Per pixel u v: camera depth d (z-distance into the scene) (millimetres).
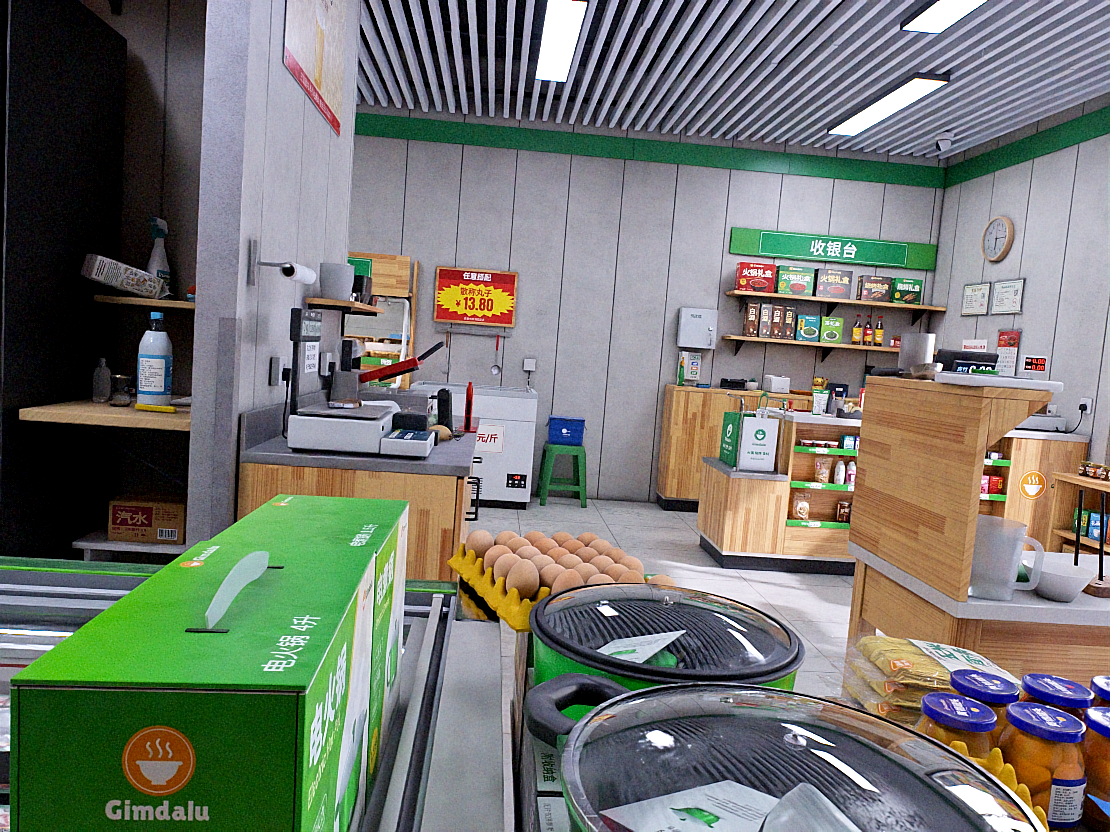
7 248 2067
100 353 2595
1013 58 4282
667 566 4531
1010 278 5433
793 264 6311
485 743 719
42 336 2255
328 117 2936
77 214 2395
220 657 400
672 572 4415
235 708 373
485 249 6155
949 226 6219
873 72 4600
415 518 2186
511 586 1036
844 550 4572
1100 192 4667
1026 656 1449
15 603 1050
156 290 2539
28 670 373
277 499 793
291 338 2154
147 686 369
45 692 366
